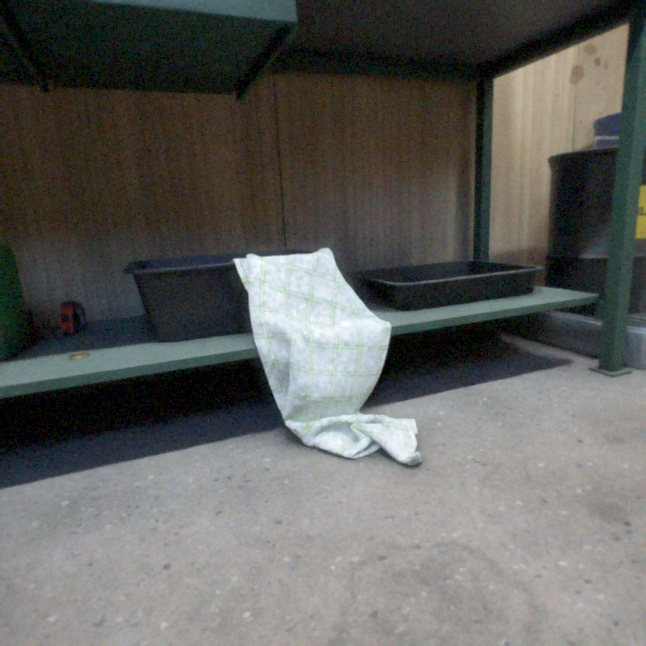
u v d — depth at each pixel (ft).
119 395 3.994
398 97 4.662
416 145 4.840
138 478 2.647
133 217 3.972
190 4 2.178
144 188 3.960
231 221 4.285
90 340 3.213
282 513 2.258
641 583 1.726
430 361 4.442
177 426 3.308
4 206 3.617
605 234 4.241
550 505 2.205
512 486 2.373
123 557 2.015
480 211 5.017
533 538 1.992
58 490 2.569
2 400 3.872
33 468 2.827
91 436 3.224
